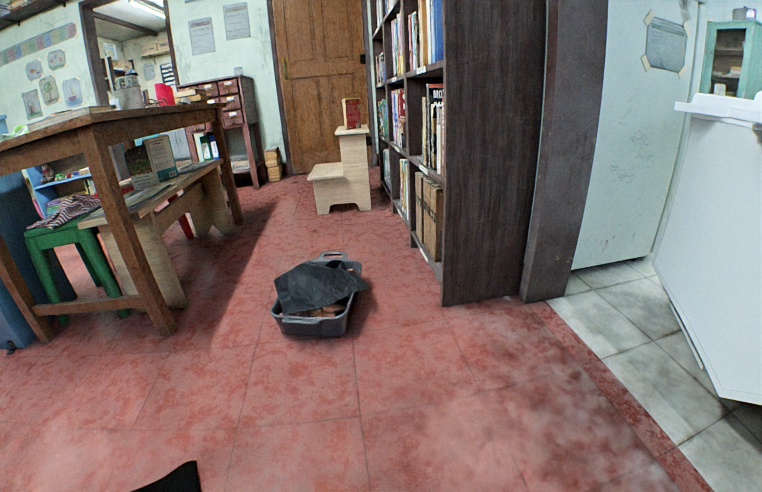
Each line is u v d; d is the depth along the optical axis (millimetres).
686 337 779
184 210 1352
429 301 1079
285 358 861
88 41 2057
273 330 973
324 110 2791
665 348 761
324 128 2866
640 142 931
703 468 443
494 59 718
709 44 2018
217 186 1610
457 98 751
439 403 707
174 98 1230
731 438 476
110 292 986
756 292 439
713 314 576
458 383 757
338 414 692
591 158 819
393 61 1356
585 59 687
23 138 565
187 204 1388
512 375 762
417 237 1342
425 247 1253
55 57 2018
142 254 842
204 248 1574
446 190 860
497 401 696
